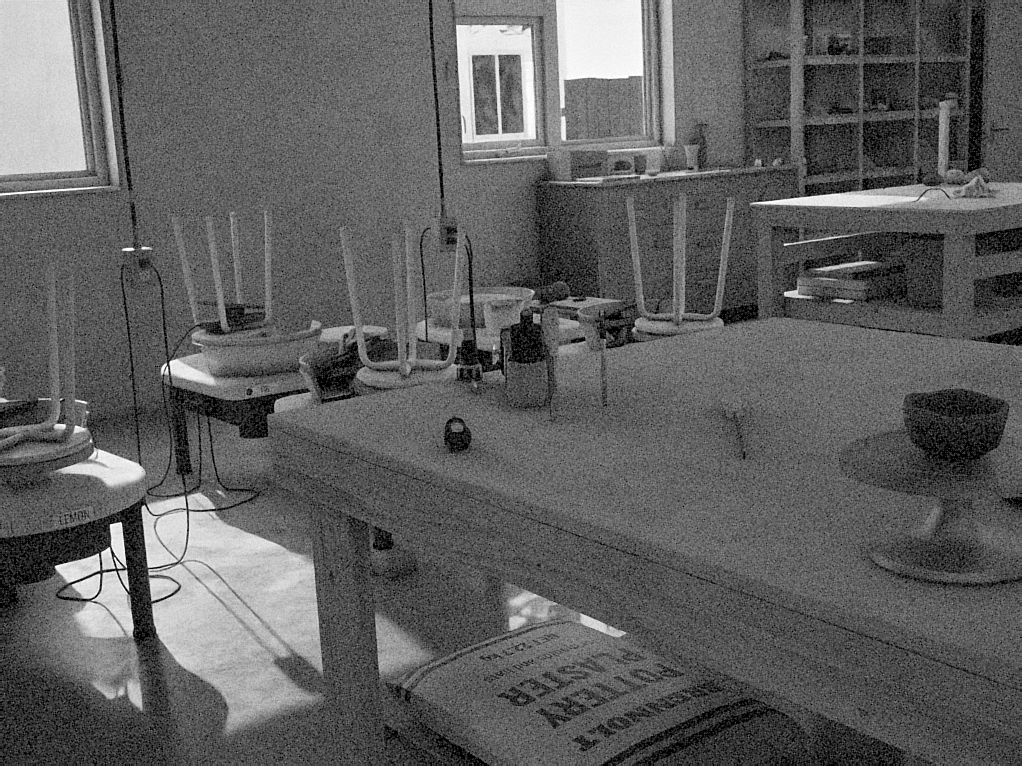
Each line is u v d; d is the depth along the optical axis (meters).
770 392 2.047
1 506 2.986
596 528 1.430
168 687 2.957
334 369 3.960
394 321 6.699
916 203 5.636
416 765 2.202
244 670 3.030
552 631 2.263
